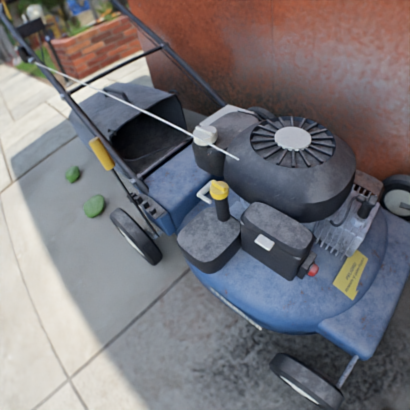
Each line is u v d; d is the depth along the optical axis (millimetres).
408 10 370
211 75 1000
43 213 969
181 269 712
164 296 664
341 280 465
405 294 536
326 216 414
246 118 580
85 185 1036
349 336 415
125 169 647
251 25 698
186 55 1014
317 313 448
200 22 826
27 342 607
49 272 767
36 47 6650
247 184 444
